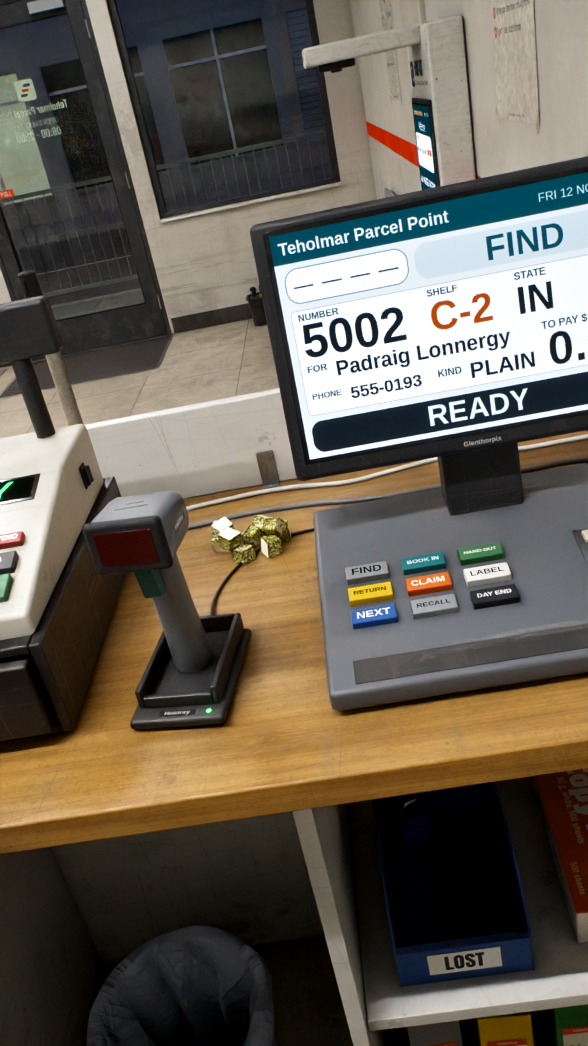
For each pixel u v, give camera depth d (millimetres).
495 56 1859
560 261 807
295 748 728
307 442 862
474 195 793
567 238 801
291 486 1187
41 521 847
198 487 1225
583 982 932
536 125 1641
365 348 835
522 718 707
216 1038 1384
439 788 696
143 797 711
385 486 1143
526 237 802
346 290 820
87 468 974
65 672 799
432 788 696
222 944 1285
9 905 1334
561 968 950
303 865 1546
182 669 821
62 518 884
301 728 749
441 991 953
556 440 1152
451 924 1002
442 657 748
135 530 692
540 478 942
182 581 781
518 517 881
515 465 891
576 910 951
